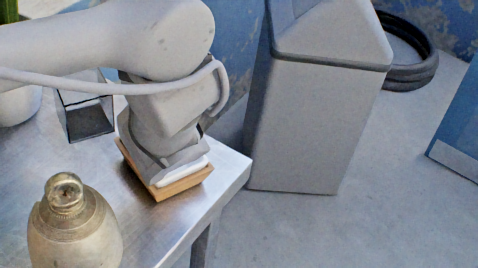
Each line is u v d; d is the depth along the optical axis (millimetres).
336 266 1667
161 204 684
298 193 1882
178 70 361
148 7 326
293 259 1665
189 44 350
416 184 2005
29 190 665
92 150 737
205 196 706
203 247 905
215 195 710
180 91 395
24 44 275
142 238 640
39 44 282
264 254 1664
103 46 315
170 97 391
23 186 668
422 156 2134
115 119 791
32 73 263
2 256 585
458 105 1900
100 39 312
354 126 1632
